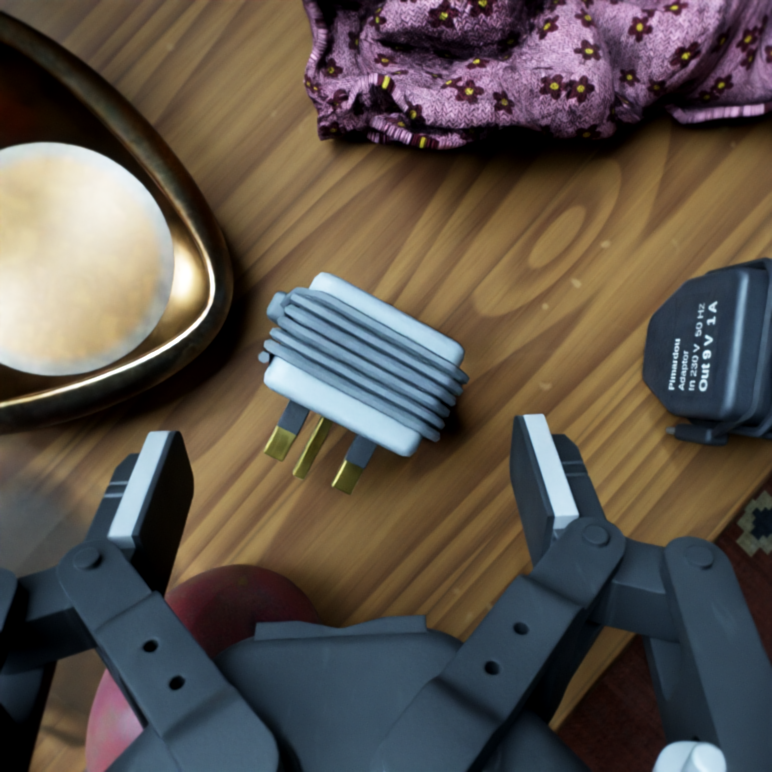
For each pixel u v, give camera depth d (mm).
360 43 220
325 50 221
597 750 1090
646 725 1103
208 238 205
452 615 248
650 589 128
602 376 253
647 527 259
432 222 240
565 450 161
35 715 128
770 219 261
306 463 213
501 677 104
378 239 237
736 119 257
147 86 222
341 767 99
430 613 247
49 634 131
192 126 225
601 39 212
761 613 1127
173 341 204
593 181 249
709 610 118
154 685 104
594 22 211
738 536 1113
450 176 240
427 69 222
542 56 212
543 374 249
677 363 226
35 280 213
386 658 113
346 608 241
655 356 240
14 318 213
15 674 134
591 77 210
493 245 244
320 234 233
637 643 1093
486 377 246
